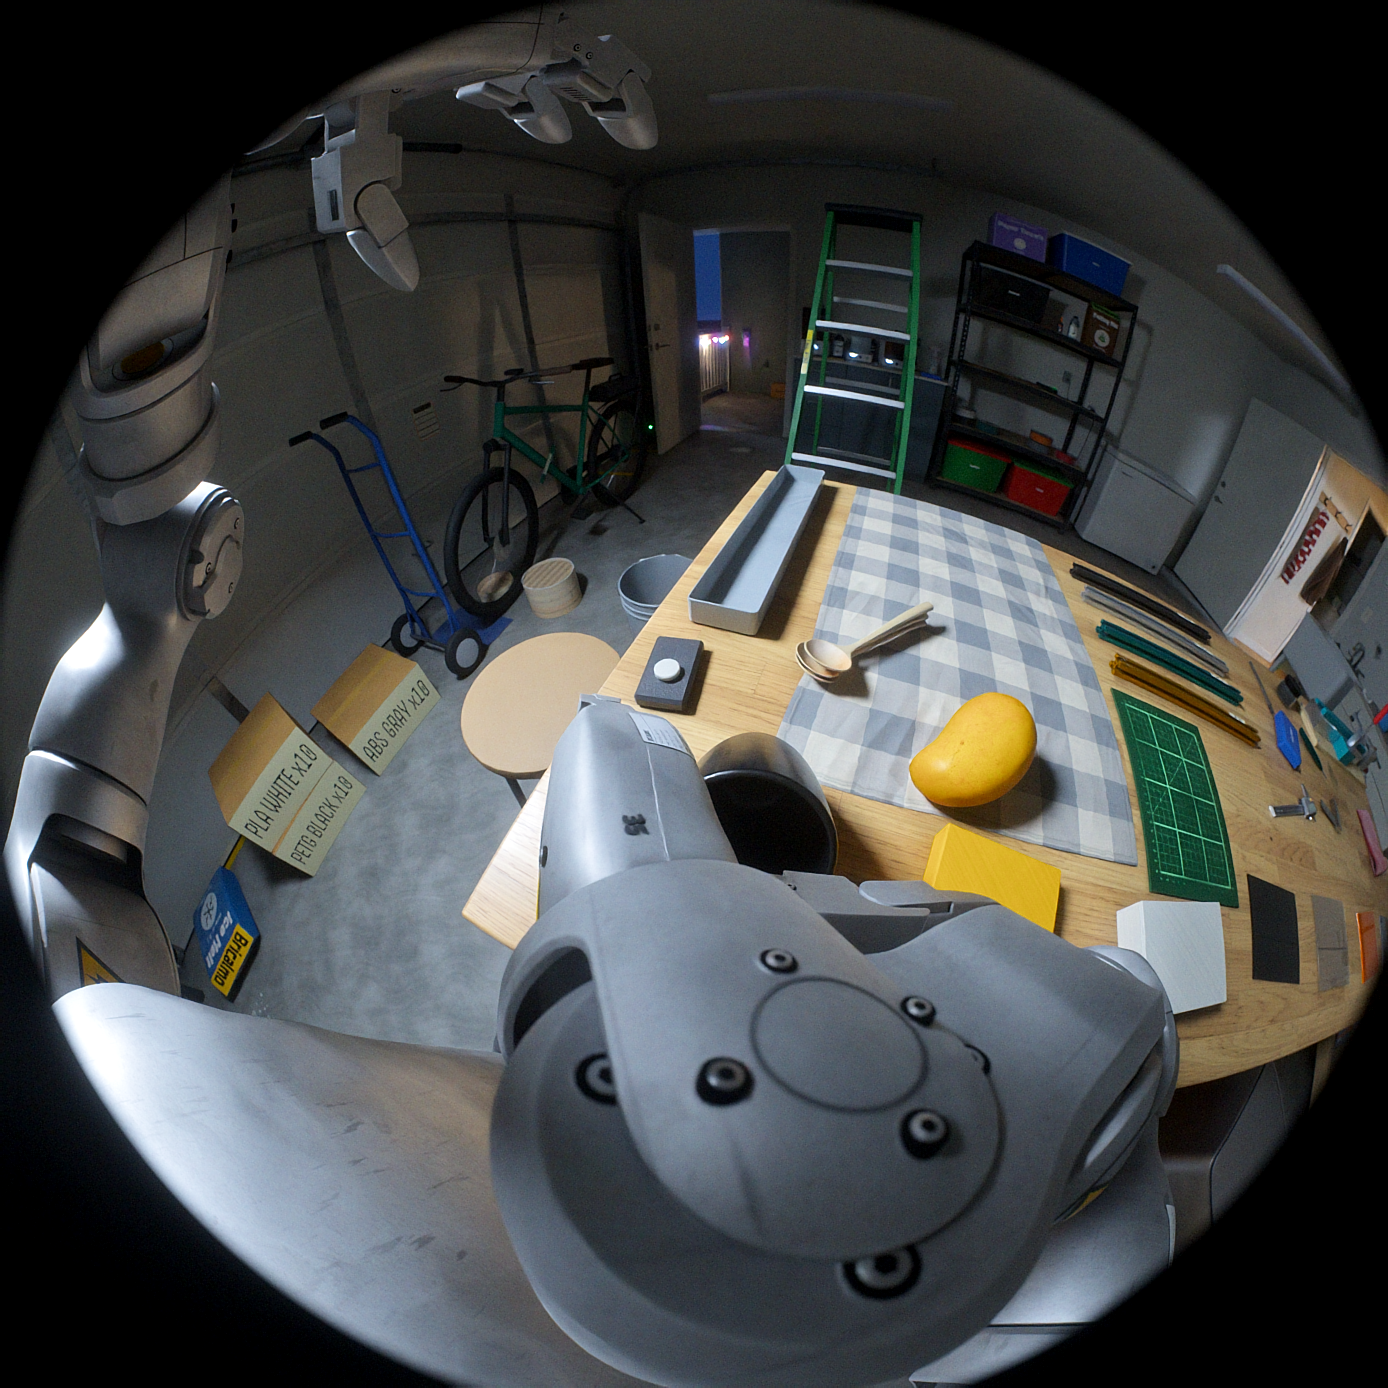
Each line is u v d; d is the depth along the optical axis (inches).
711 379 176.92
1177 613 16.26
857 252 73.59
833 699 13.45
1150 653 14.42
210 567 3.53
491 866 10.21
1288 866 6.06
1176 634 15.06
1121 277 32.51
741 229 118.87
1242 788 9.28
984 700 10.39
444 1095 3.23
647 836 2.86
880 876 9.85
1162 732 11.63
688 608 15.60
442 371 56.67
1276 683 13.28
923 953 2.02
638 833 2.87
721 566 17.79
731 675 14.26
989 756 9.35
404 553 67.56
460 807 48.35
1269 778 9.10
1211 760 10.54
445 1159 2.04
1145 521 76.37
